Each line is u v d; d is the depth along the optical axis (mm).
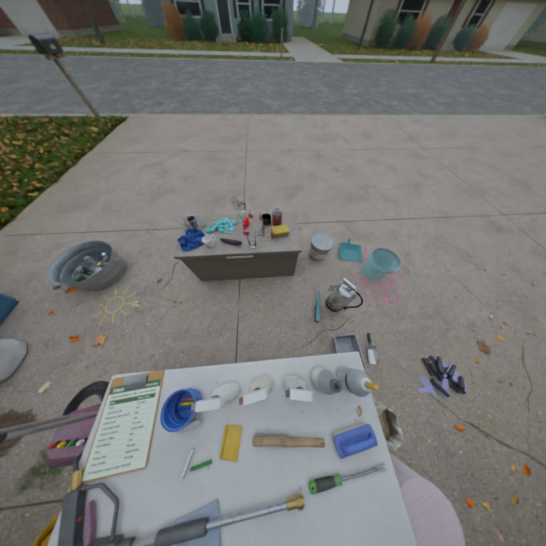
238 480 569
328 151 3490
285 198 2595
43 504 976
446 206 2586
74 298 1648
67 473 1041
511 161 3449
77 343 1434
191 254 1313
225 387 617
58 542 477
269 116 4520
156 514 527
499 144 3898
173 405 644
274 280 1811
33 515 953
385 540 512
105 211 2335
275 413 666
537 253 2113
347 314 1629
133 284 1745
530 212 2556
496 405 1275
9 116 4008
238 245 1374
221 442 618
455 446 1148
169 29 13005
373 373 1368
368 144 3722
